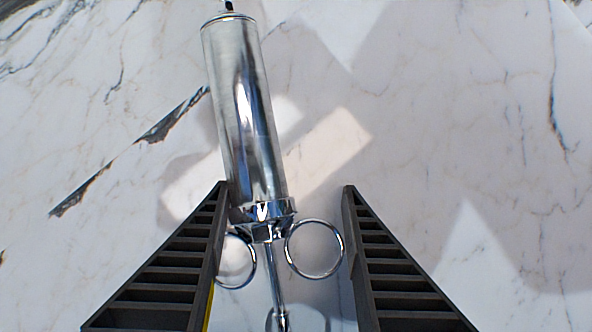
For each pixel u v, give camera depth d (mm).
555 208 227
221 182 193
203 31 191
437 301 143
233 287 198
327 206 214
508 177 225
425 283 149
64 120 203
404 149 220
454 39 227
